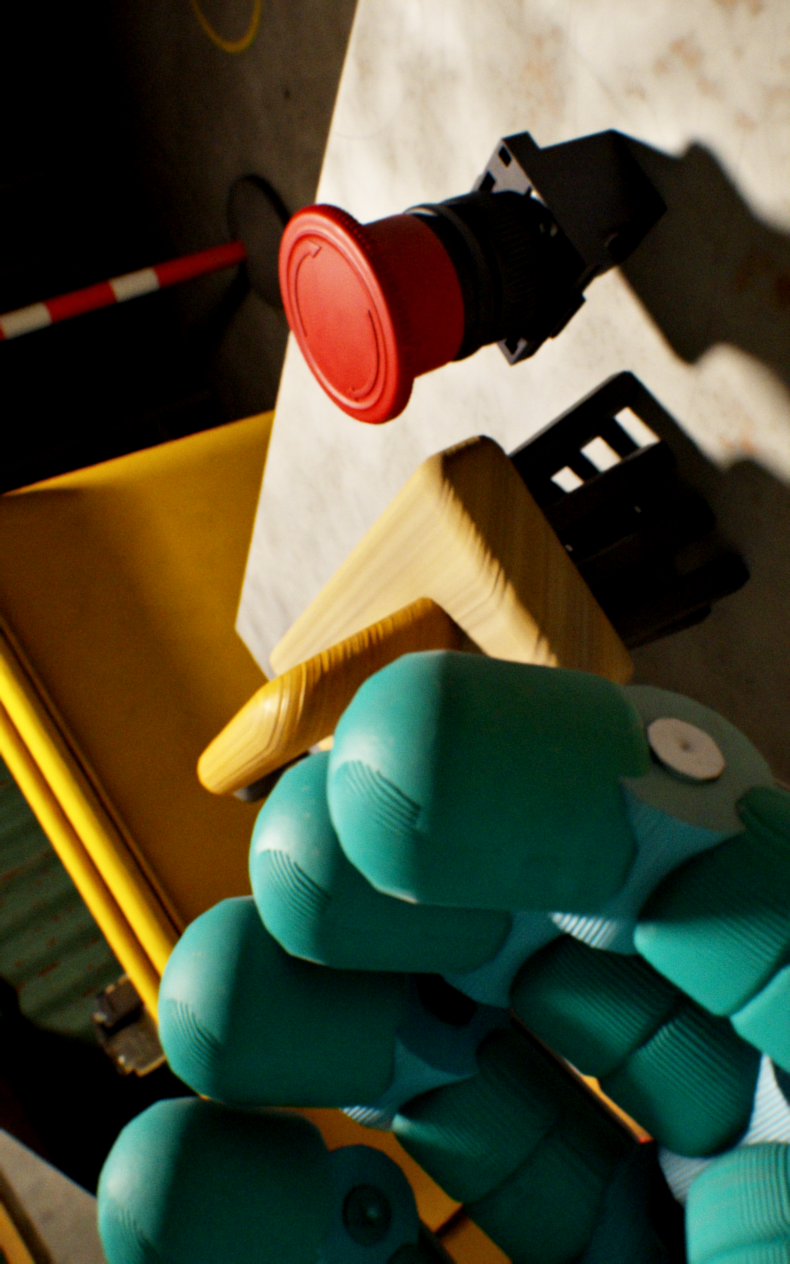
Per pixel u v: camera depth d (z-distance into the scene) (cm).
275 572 49.5
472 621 20.1
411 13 21.5
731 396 19.3
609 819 5.9
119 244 294.0
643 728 6.3
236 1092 7.3
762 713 23.1
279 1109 8.3
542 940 7.4
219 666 70.1
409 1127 7.9
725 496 20.8
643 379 21.1
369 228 16.0
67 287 319.3
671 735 6.4
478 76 20.8
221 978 7.4
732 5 15.2
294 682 19.6
